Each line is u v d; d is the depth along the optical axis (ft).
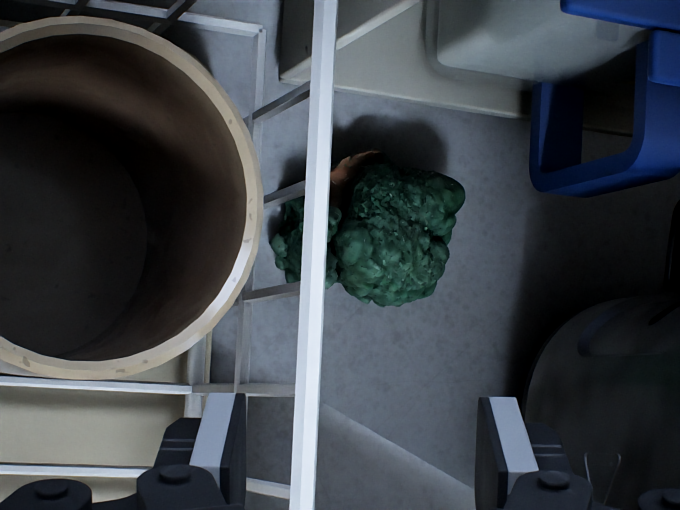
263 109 1.194
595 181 1.390
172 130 1.144
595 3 1.237
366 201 1.414
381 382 1.486
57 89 1.181
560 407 1.407
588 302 1.590
